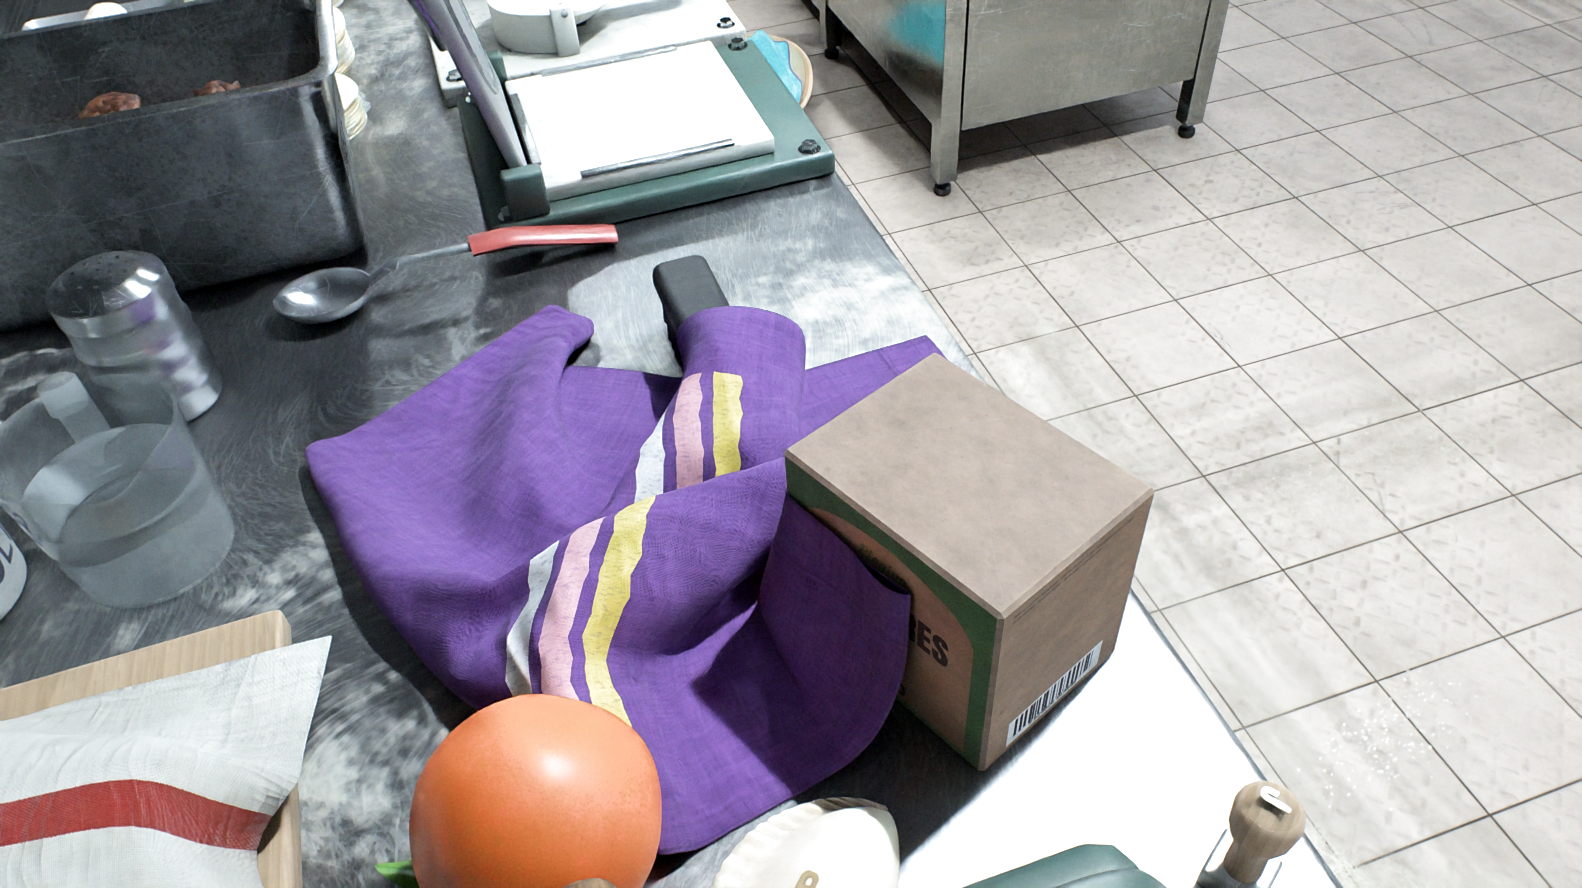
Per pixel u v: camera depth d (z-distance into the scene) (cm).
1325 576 170.9
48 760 45.9
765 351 65.8
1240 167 251.9
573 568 54.2
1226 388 201.3
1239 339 210.6
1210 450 190.8
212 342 78.7
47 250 76.8
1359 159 251.7
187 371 71.1
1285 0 309.7
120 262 68.1
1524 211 234.5
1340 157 252.6
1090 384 204.0
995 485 48.9
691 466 62.0
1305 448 189.9
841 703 53.9
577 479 65.7
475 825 41.4
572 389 72.8
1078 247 233.8
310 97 75.4
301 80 73.4
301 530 65.6
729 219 86.2
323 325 79.5
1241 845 44.7
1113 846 23.5
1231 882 47.0
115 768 45.7
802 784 52.3
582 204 85.1
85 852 43.3
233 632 58.3
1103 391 202.5
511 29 102.6
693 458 62.1
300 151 77.6
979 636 46.0
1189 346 209.9
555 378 69.0
